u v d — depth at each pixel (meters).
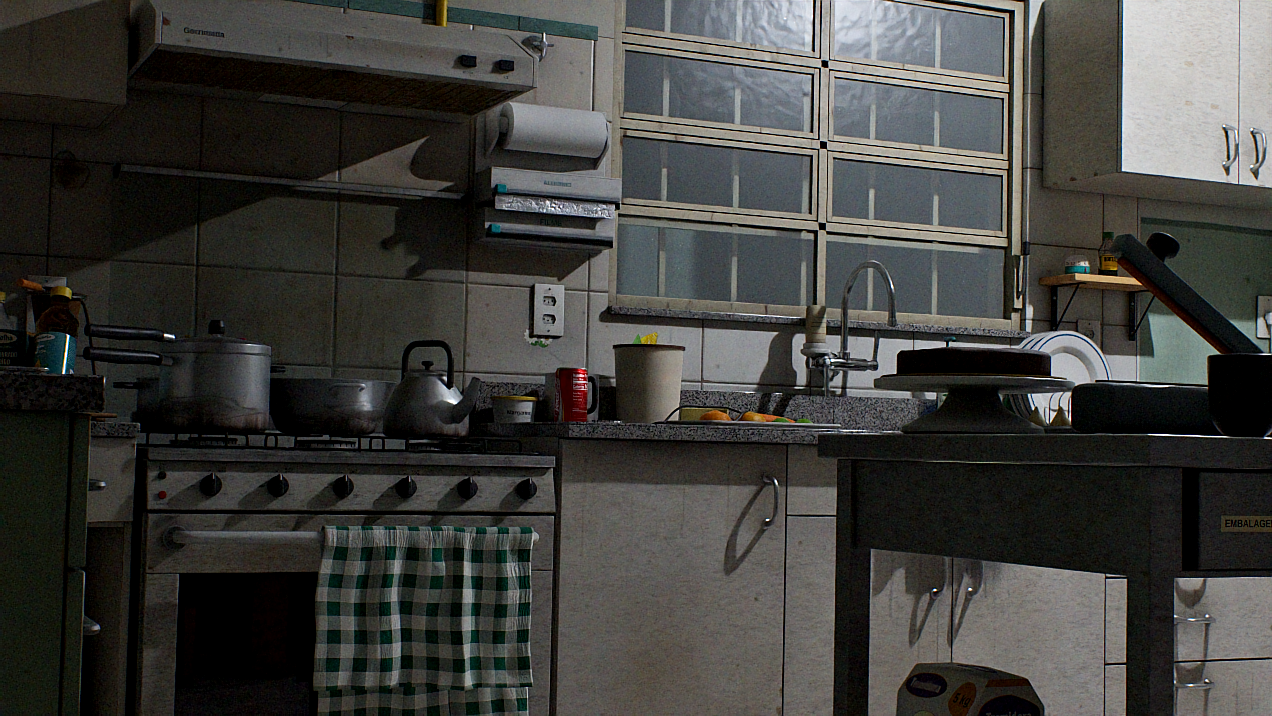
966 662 3.863
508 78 3.545
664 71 4.351
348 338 3.811
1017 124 4.667
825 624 3.717
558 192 3.958
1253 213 4.973
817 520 3.719
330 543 3.151
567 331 4.077
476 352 3.981
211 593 3.125
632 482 3.542
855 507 2.517
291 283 3.809
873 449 2.425
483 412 3.950
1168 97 4.446
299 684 3.184
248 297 3.769
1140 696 1.952
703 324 4.226
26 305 3.574
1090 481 2.057
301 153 3.830
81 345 3.620
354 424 3.414
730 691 3.616
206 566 3.121
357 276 3.871
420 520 3.290
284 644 3.176
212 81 3.591
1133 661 1.965
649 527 3.554
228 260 3.754
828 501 3.732
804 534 3.704
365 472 3.263
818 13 4.445
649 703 3.539
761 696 3.646
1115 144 4.398
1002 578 3.912
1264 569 2.054
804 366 4.339
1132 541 1.975
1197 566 1.983
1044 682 3.949
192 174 3.700
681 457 3.590
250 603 3.153
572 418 3.593
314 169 3.840
